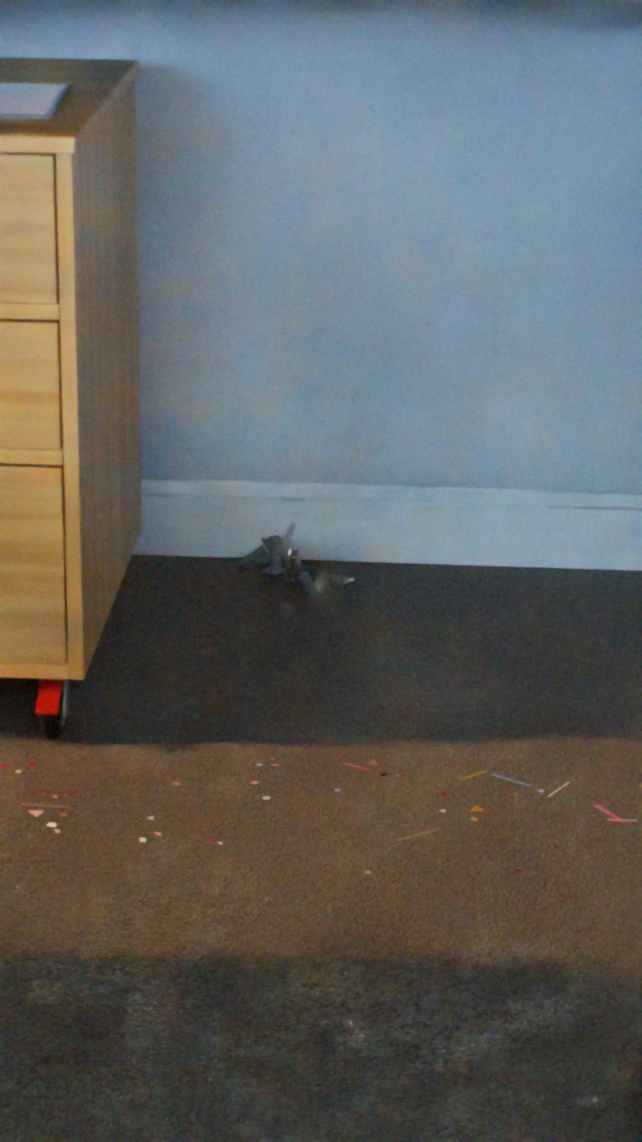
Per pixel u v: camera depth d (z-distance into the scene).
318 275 2.897
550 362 2.915
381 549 2.993
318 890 2.215
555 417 2.937
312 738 2.519
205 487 2.985
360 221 2.872
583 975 2.080
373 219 2.871
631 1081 1.928
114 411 2.622
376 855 2.280
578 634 2.789
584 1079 1.930
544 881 2.236
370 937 2.136
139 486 2.847
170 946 2.118
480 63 2.803
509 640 2.770
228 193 2.871
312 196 2.866
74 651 2.456
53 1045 1.968
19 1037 1.979
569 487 2.966
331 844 2.299
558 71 2.801
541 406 2.934
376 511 2.977
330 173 2.856
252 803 2.378
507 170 2.842
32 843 2.295
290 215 2.875
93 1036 1.981
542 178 2.843
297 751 2.490
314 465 2.976
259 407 2.955
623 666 2.704
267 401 2.952
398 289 2.897
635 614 2.848
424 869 2.255
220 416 2.962
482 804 2.381
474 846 2.299
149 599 2.876
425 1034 1.989
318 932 2.143
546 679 2.668
